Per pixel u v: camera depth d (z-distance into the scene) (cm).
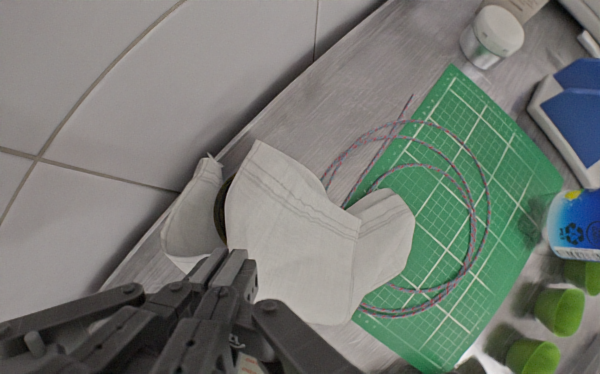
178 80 13.8
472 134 25.4
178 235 18.4
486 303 22.9
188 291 8.8
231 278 10.3
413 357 22.6
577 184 24.2
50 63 7.0
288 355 6.0
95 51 8.3
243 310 8.6
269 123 24.0
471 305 23.0
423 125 25.7
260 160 14.4
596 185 22.0
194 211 19.3
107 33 8.2
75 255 16.7
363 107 26.3
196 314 7.5
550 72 26.4
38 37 5.9
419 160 25.2
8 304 12.2
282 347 6.2
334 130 26.1
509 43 20.9
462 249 23.9
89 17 7.0
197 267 11.5
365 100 26.4
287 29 18.2
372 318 23.4
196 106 17.2
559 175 24.3
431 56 26.9
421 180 24.9
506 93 26.1
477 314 22.8
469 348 22.6
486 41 22.6
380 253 21.7
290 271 16.5
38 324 5.7
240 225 13.4
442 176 24.9
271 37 17.6
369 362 23.0
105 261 21.8
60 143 9.8
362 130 26.0
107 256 21.5
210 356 5.3
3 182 8.0
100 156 12.8
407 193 24.8
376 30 26.4
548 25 27.5
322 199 19.4
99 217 16.6
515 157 24.8
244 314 8.3
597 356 19.9
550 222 18.8
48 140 9.2
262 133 24.6
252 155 14.7
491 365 22.0
